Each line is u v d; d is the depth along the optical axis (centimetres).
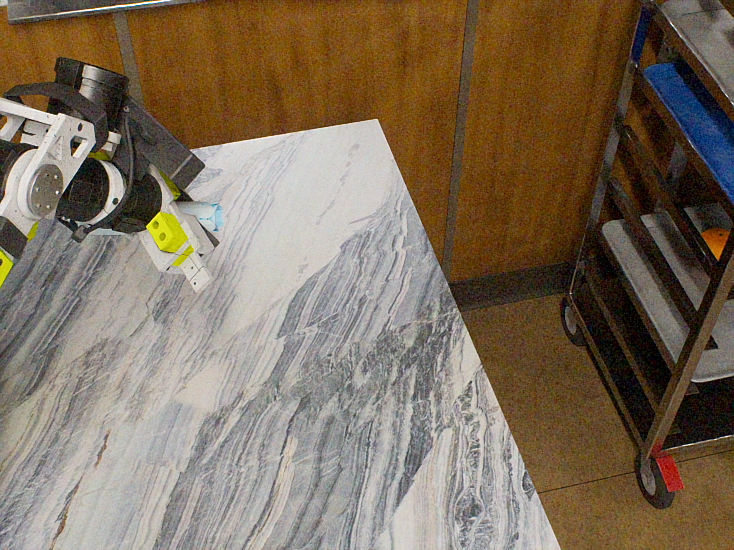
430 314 125.2
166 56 165.1
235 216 136.4
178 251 90.0
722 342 183.5
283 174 142.2
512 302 237.7
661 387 199.7
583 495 203.4
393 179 141.8
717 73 152.4
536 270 232.9
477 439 113.0
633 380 200.7
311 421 114.3
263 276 129.1
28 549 103.4
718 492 204.2
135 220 88.2
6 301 125.8
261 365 119.6
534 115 195.8
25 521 105.5
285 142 146.9
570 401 218.9
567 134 202.0
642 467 199.0
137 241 133.1
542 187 212.1
